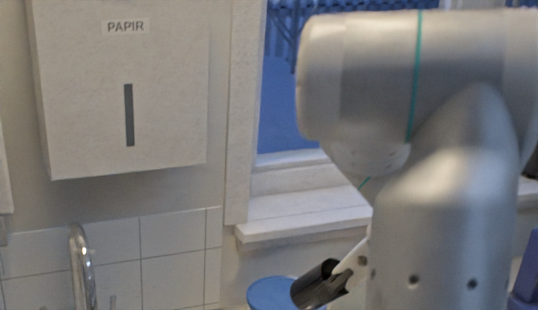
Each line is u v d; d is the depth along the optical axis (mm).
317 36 487
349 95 483
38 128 1198
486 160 458
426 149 480
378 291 489
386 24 478
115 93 1082
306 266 1571
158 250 1408
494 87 455
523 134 467
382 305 485
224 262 1488
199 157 1191
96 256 1368
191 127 1156
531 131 465
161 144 1155
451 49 458
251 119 1312
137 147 1144
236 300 1557
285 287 1406
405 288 468
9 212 1158
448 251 452
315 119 504
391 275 476
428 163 472
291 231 1428
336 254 1581
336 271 1085
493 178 454
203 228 1415
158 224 1375
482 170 455
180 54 1083
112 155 1137
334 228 1462
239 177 1373
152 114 1121
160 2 1030
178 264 1443
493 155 459
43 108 1059
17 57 1123
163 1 1031
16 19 1092
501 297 467
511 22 455
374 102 481
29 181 1244
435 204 452
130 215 1350
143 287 1446
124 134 1124
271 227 1423
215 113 1292
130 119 1113
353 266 1056
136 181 1314
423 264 459
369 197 871
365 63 474
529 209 1710
